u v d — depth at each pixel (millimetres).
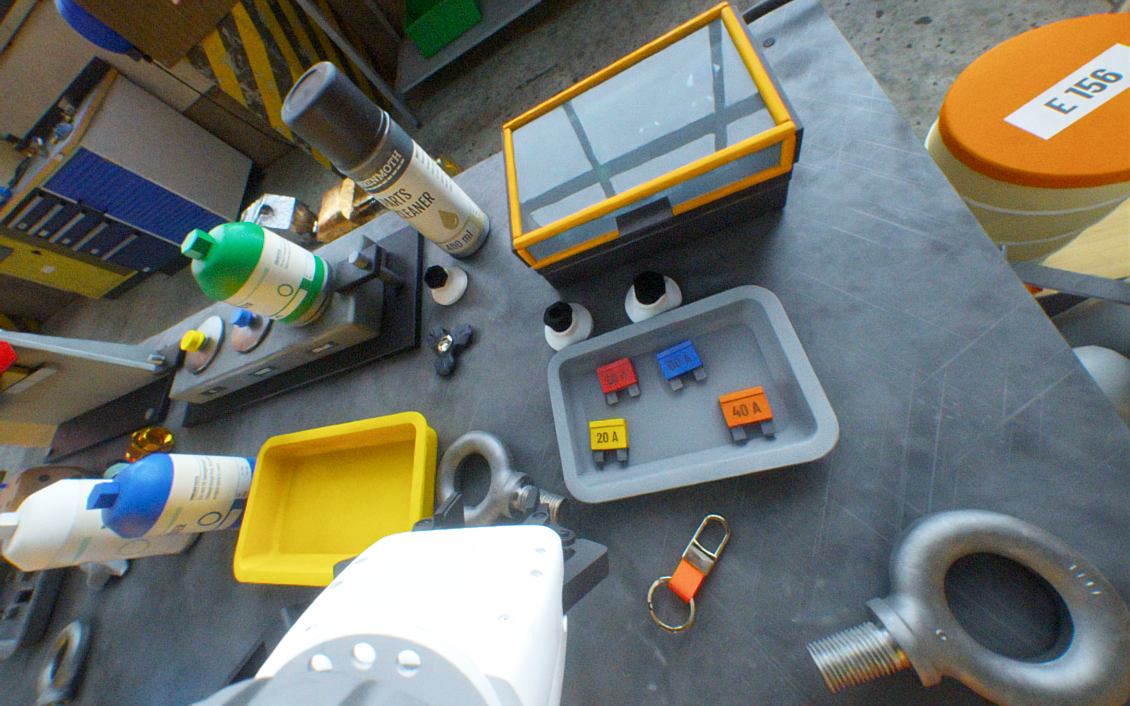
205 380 509
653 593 257
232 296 374
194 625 444
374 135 309
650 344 307
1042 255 413
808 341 265
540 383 347
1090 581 169
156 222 2715
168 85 2540
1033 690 164
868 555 217
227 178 2837
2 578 696
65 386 650
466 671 99
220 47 1748
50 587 596
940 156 382
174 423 621
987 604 193
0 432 1775
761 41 363
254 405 537
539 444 328
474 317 409
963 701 186
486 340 391
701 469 248
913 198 265
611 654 256
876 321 252
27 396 667
